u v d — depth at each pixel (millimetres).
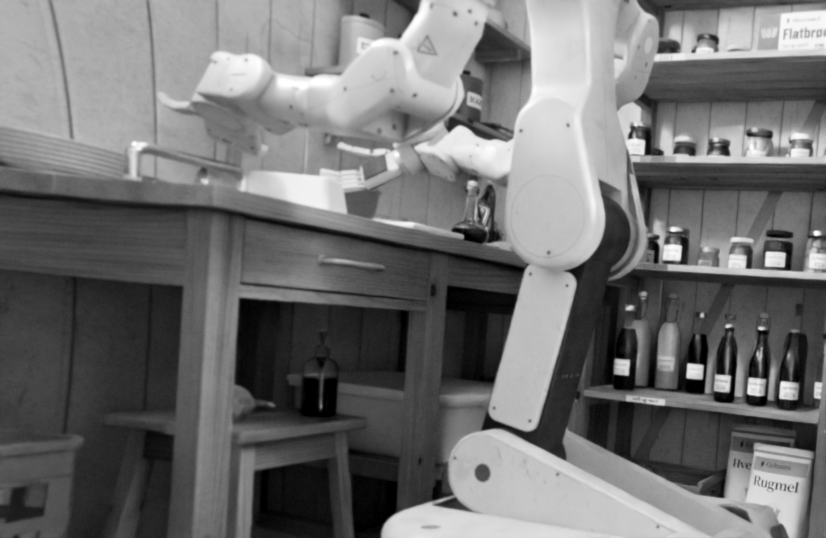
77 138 1489
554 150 1120
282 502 1979
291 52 1871
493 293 2228
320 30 1945
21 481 1116
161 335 1636
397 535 1048
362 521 2258
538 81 1184
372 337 2230
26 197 1264
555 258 1123
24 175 1215
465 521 1123
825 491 1916
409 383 1646
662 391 2309
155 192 1146
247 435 1311
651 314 2462
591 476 1160
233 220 1172
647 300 2352
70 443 1145
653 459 2465
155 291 1616
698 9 2386
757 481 2023
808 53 1920
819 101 2270
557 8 1165
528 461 1155
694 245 2411
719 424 2395
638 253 1291
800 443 2307
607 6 1238
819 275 1917
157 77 1596
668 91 2319
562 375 1218
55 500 1147
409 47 1008
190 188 1124
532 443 1207
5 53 1427
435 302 1644
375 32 1940
